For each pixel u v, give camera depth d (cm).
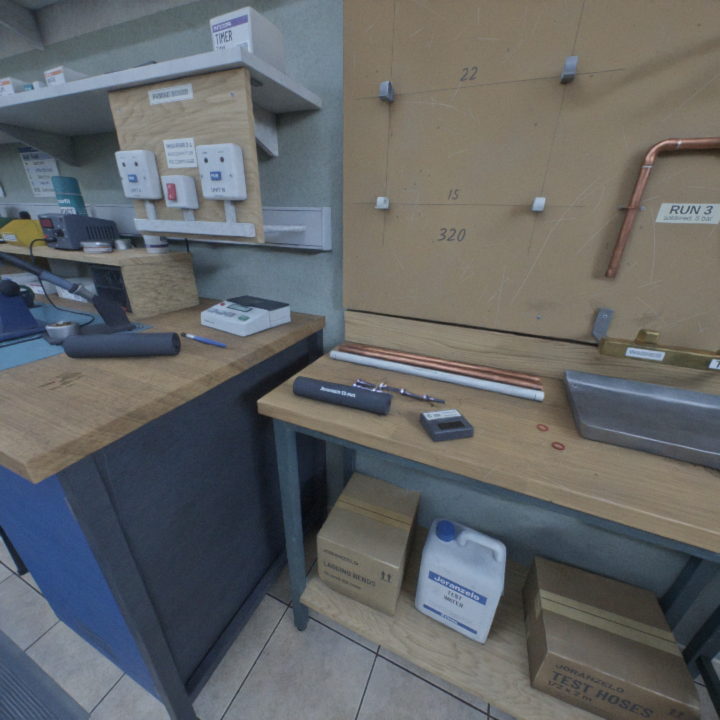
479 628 76.2
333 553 82.2
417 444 51.0
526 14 54.0
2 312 68.6
